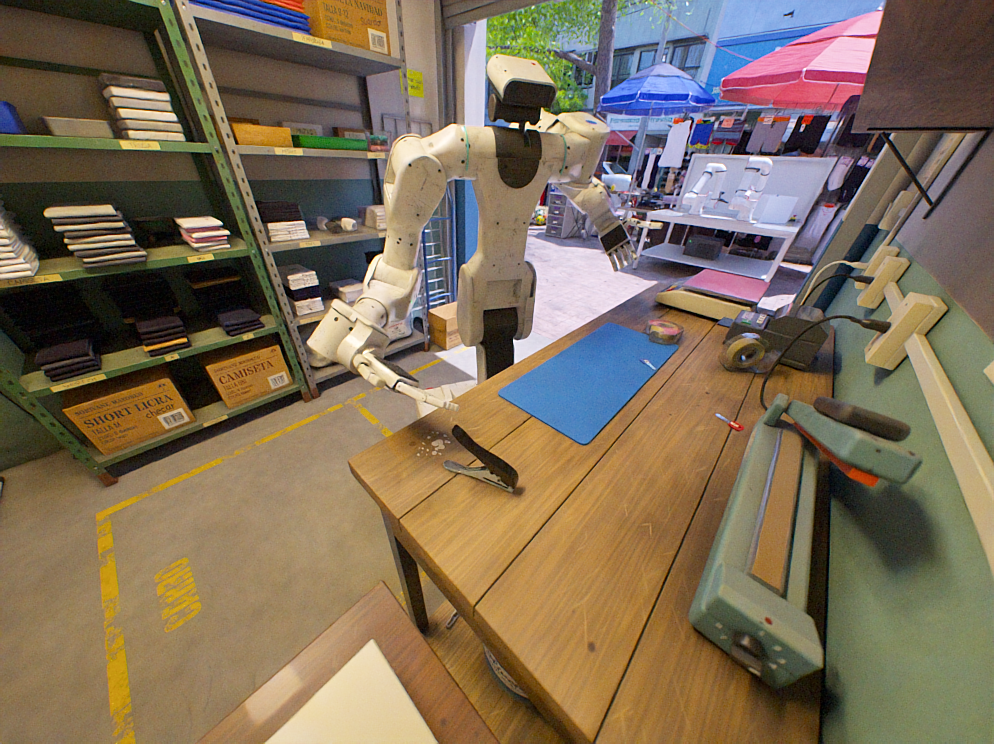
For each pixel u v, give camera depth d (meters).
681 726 0.283
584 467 0.522
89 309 1.417
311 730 0.307
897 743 0.227
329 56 1.469
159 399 1.462
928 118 0.620
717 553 0.366
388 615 0.442
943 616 0.244
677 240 6.027
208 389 1.823
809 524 0.396
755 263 4.503
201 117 1.183
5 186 1.186
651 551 0.412
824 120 3.982
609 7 5.560
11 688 0.887
